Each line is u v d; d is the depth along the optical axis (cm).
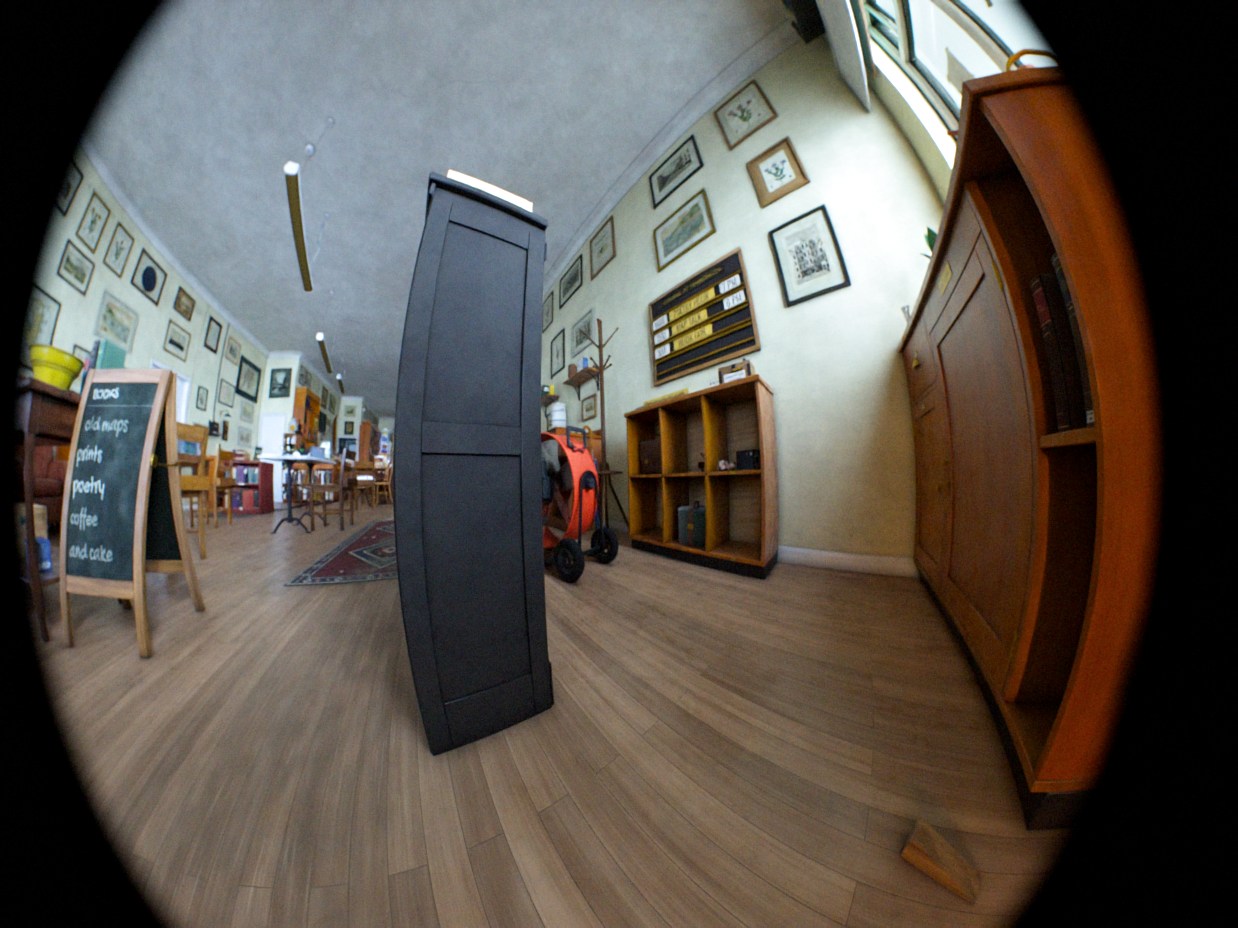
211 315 160.0
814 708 35.7
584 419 301.1
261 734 17.9
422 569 37.0
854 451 92.7
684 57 102.4
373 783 23.4
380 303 368.9
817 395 108.4
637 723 44.8
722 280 150.3
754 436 138.8
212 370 187.4
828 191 83.5
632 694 53.5
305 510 312.3
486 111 143.6
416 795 24.6
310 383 501.2
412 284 37.2
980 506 21.7
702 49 93.0
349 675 45.4
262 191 99.5
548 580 130.0
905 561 67.3
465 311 43.7
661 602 100.7
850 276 85.2
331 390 658.6
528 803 27.9
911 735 17.2
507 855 19.4
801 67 65.1
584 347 302.5
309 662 43.1
